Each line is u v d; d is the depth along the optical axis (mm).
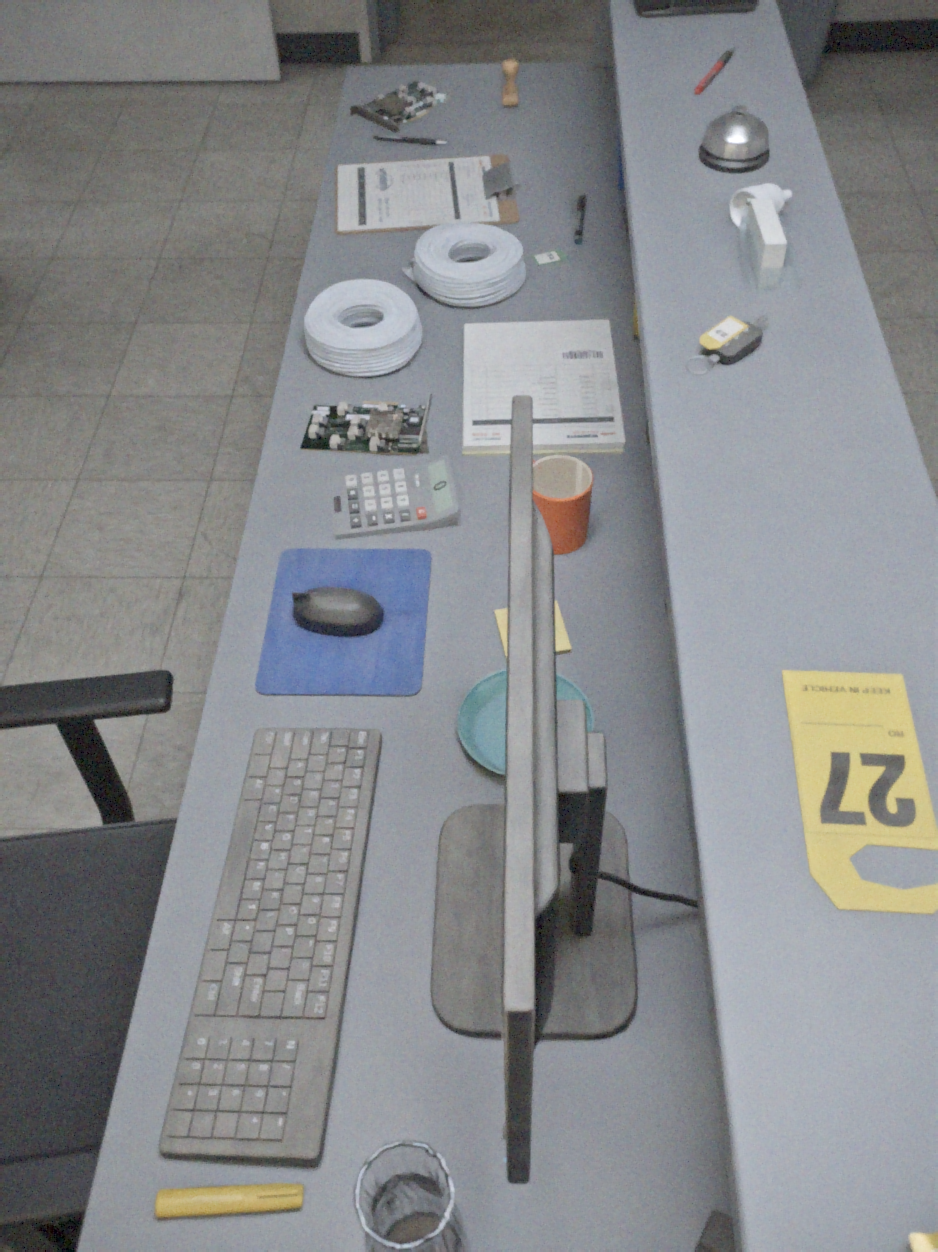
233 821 1216
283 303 3125
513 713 775
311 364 1725
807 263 1270
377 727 1289
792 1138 681
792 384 1135
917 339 2934
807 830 811
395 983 1095
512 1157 834
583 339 1721
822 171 1394
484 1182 980
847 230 1310
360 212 1991
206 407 2846
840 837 807
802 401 1118
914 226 3271
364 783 1216
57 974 1403
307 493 1542
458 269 1774
